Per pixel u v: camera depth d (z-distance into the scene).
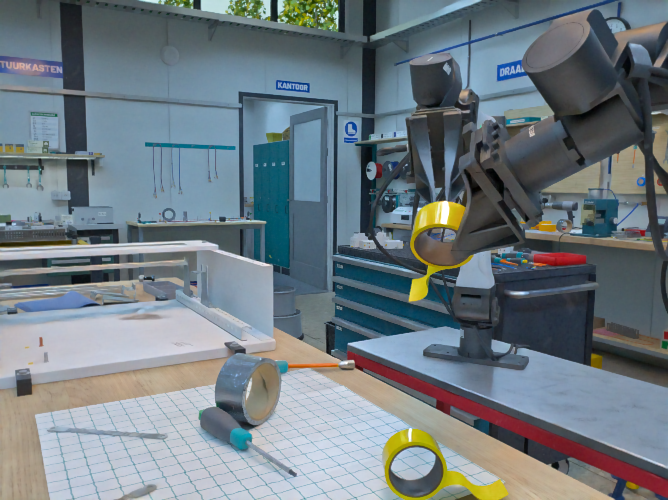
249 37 5.954
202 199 5.882
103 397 0.947
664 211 3.921
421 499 0.636
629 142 0.498
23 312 1.568
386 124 6.602
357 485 0.673
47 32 5.055
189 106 5.724
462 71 5.511
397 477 0.665
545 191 4.688
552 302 2.215
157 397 0.946
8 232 3.079
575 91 0.467
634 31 0.516
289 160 7.998
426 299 2.359
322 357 1.177
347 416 0.873
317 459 0.736
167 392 0.972
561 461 2.403
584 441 0.820
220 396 0.816
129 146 5.485
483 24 5.250
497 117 1.068
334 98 6.510
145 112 5.525
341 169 6.647
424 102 0.795
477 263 1.110
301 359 1.163
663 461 0.742
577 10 4.323
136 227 5.543
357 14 6.547
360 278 2.779
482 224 0.575
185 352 1.131
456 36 5.557
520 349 1.250
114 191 5.459
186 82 5.686
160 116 5.597
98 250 1.361
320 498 0.643
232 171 6.009
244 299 1.361
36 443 0.777
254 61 6.006
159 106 5.583
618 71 0.479
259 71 6.044
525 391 0.993
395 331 2.555
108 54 5.314
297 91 6.275
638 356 4.130
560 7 4.544
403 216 5.383
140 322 1.372
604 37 0.477
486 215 0.568
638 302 4.112
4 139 4.977
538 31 4.735
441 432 0.822
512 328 2.121
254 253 8.828
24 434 0.805
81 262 4.763
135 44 5.420
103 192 5.412
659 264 3.968
